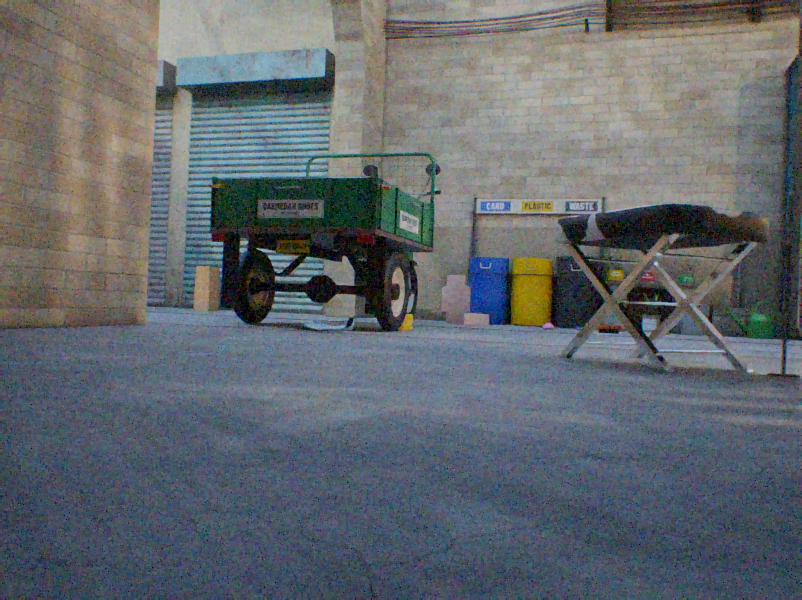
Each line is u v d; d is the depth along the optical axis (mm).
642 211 2151
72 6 3115
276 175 7574
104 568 450
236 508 588
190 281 7869
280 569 461
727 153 6278
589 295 6227
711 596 446
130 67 3497
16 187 2862
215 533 525
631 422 1127
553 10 6755
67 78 3103
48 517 545
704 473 789
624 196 6529
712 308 5867
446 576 461
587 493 682
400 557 491
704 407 1344
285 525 550
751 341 4888
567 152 6689
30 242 2941
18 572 439
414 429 986
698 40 6368
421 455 821
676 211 2065
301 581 443
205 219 7824
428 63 7112
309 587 434
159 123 8033
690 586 461
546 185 6741
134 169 3555
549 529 567
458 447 875
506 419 1106
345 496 637
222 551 489
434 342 3155
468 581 454
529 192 6787
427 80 7111
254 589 428
